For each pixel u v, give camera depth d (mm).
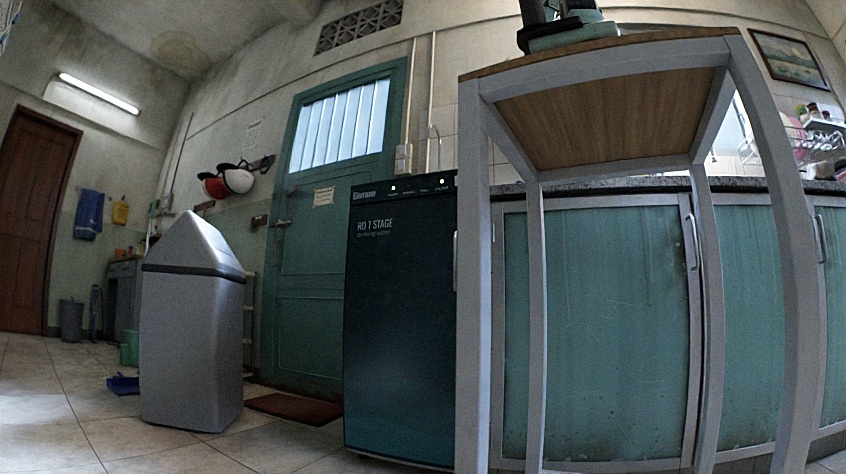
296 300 1768
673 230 696
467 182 398
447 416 836
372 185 1029
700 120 436
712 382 473
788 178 210
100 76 1802
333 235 1743
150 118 2578
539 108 482
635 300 707
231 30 2391
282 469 786
